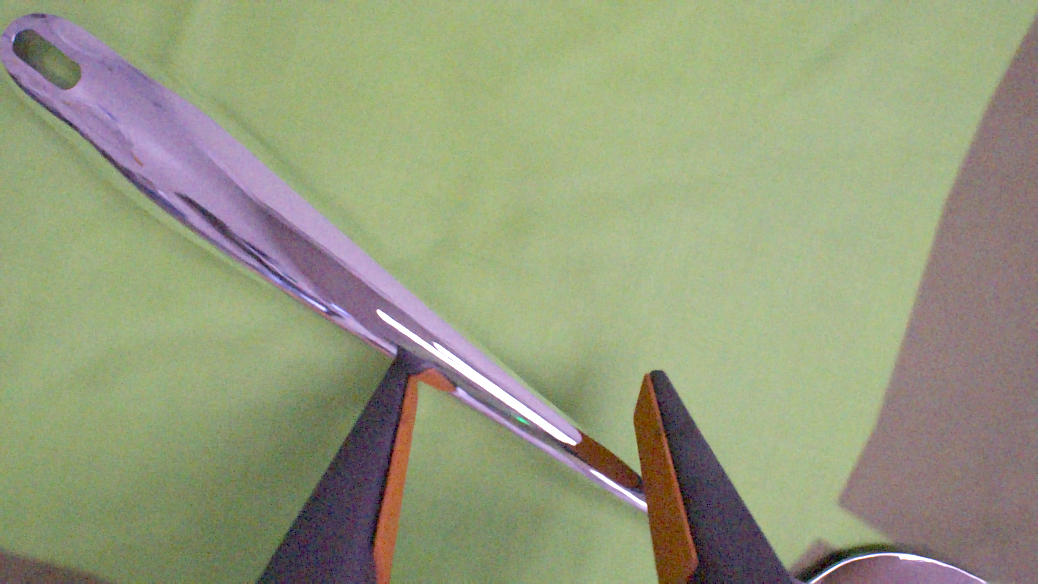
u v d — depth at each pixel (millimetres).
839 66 178
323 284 128
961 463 189
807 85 177
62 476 154
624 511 175
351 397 163
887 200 182
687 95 172
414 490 166
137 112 132
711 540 110
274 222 128
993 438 191
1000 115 186
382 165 161
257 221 128
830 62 177
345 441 123
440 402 166
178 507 158
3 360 151
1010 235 188
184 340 157
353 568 101
